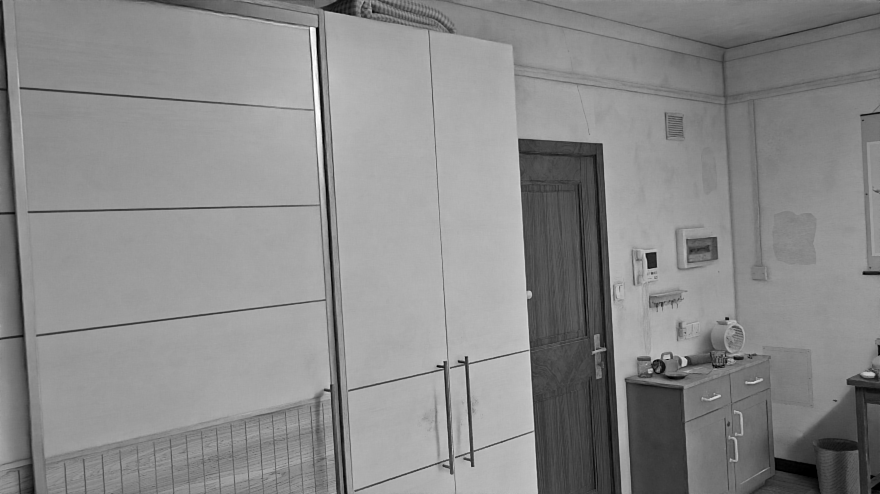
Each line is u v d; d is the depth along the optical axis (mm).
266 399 2006
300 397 2075
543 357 3692
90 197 1721
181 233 1862
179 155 1864
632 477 4146
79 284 1701
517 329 2649
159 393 1815
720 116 4938
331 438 2139
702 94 4750
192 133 1888
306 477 2082
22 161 1626
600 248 4013
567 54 3880
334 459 2144
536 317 3670
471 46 2533
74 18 1708
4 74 1638
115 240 1756
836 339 4542
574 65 3916
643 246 4299
